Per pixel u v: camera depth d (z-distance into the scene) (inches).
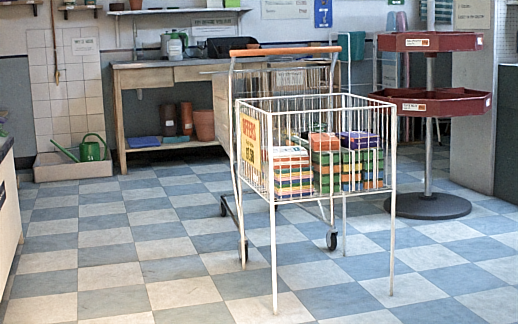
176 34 196.62
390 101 136.76
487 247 122.49
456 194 161.88
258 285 108.76
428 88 144.63
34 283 111.73
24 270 118.15
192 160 215.91
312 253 123.40
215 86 138.92
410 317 94.35
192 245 130.27
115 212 155.95
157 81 194.97
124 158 196.61
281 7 223.77
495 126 155.55
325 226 139.88
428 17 141.31
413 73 243.43
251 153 100.61
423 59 243.45
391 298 101.41
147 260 122.30
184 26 216.13
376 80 234.86
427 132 146.85
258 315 97.18
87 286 110.08
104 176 195.23
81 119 212.42
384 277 110.13
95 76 210.93
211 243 131.16
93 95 211.97
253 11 221.65
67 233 140.23
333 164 96.45
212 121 203.66
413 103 134.31
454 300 99.44
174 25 215.13
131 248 129.40
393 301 100.25
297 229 138.49
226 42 216.26
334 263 117.72
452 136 173.22
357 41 230.58
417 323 92.28
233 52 109.21
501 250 120.46
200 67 196.91
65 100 209.73
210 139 205.78
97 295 106.14
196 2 215.62
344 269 114.59
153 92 217.67
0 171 110.35
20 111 206.64
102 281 112.24
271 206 93.34
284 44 227.08
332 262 118.26
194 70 196.58
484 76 156.14
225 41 216.10
